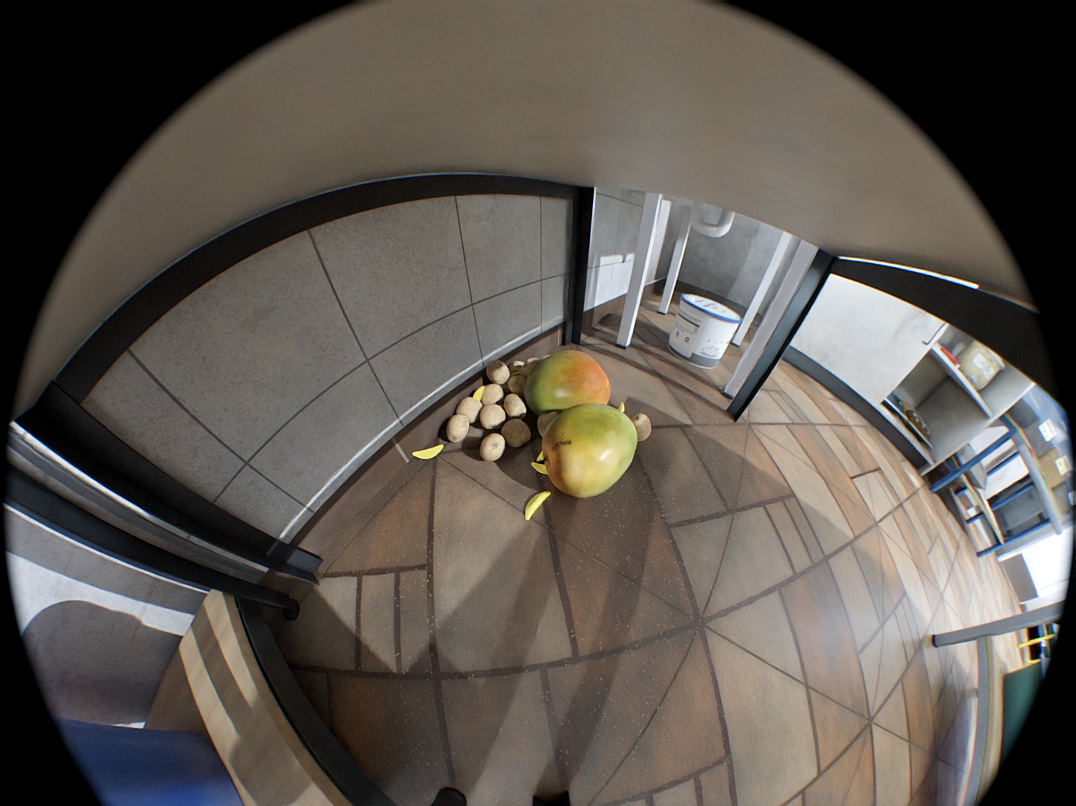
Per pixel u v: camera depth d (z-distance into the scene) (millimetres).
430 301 275
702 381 558
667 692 240
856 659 204
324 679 236
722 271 846
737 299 910
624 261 607
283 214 74
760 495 380
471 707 238
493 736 221
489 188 192
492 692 249
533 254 351
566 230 360
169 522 93
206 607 146
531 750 212
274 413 187
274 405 183
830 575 290
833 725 160
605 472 304
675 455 424
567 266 440
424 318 286
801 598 279
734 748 186
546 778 193
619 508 371
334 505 320
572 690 250
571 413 315
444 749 208
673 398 510
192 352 83
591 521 361
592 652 273
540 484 393
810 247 178
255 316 119
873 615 233
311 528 296
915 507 349
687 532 349
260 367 150
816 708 185
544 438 335
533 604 304
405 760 195
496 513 369
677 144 59
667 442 440
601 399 398
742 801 140
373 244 166
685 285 1030
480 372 448
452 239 231
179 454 104
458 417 410
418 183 136
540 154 114
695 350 559
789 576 300
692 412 488
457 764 199
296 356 178
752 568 313
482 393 457
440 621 291
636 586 312
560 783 189
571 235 365
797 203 66
